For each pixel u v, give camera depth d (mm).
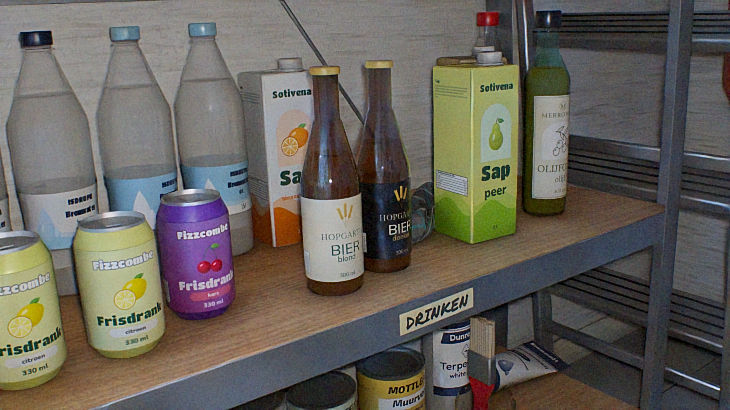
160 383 541
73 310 686
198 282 636
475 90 794
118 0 791
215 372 566
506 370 1124
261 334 621
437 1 1086
